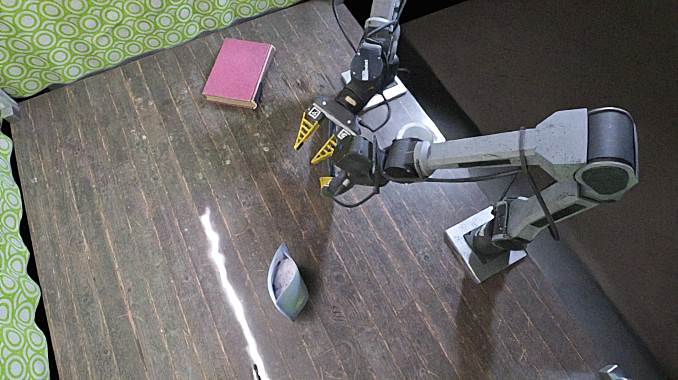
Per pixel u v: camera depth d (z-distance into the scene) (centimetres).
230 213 83.4
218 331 73.2
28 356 65.8
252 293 76.4
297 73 100.4
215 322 73.9
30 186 84.9
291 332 73.5
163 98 95.9
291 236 81.6
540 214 57.8
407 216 84.2
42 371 67.7
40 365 67.8
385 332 73.9
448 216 84.4
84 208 83.0
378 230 82.7
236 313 74.7
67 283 76.2
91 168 87.2
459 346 73.2
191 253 79.5
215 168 88.0
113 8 87.7
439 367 71.5
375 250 80.8
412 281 78.2
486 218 83.0
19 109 93.6
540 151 44.2
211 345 72.1
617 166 39.6
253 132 92.3
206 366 70.6
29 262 86.7
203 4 98.2
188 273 77.7
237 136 91.7
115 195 84.5
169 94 96.5
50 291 75.4
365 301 76.3
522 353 72.9
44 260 78.0
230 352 71.7
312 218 83.4
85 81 97.7
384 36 69.0
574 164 41.5
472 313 75.8
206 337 72.7
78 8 83.5
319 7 111.0
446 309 76.0
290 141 91.5
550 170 45.0
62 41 88.4
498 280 78.7
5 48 83.4
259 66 97.2
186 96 96.4
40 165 87.2
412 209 84.9
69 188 84.9
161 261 78.6
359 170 62.0
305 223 82.9
